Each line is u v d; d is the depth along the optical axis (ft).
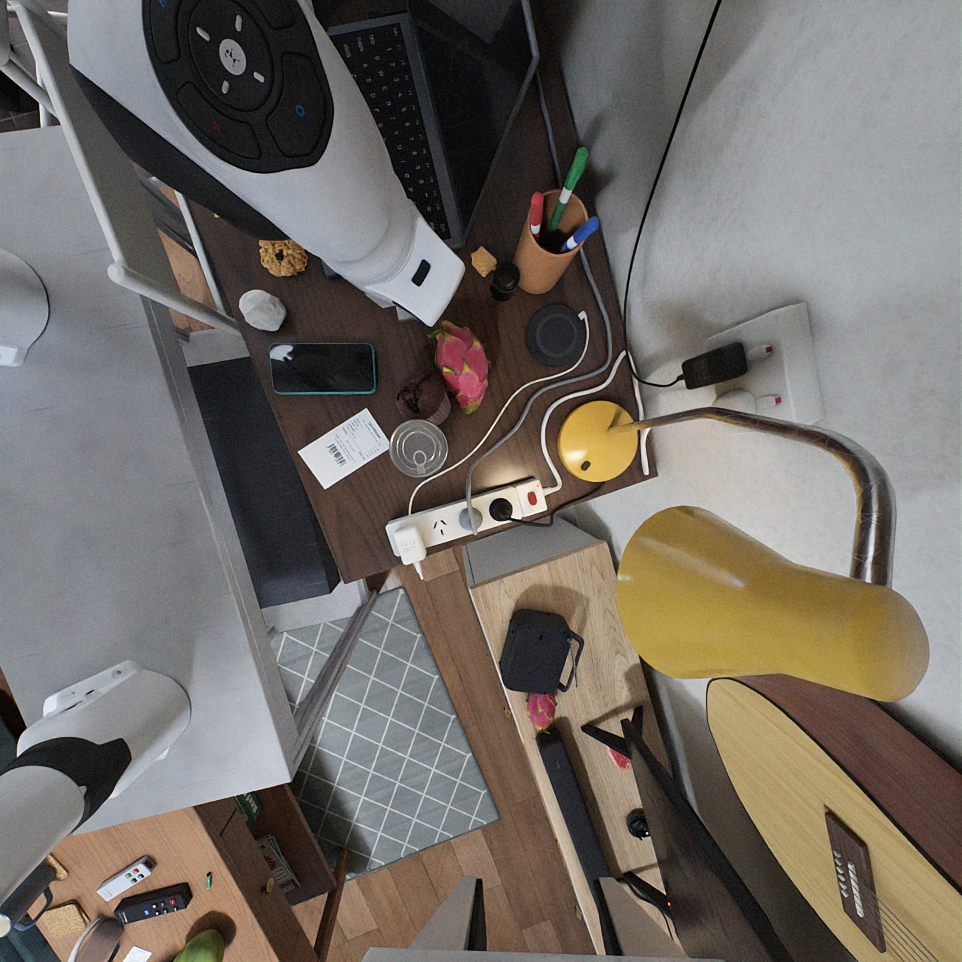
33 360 1.452
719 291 1.134
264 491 3.096
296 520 3.153
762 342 0.953
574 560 2.576
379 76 1.353
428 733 4.448
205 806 2.989
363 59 1.341
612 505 2.511
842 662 0.409
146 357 1.487
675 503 1.756
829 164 0.773
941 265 0.666
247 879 3.122
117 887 2.764
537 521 3.801
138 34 0.424
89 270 1.427
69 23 0.486
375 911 4.754
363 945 4.811
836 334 0.864
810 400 0.933
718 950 1.869
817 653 0.430
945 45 0.583
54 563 1.564
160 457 1.544
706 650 0.562
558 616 2.454
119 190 1.311
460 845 4.731
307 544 3.190
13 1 1.120
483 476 1.640
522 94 0.877
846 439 0.594
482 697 4.467
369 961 0.178
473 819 4.670
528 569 2.557
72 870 2.781
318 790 4.422
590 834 2.689
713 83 0.947
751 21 0.823
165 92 0.418
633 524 2.287
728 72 0.904
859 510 0.513
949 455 0.741
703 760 2.443
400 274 0.879
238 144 0.439
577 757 2.801
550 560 2.580
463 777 4.576
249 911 2.967
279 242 1.387
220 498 1.710
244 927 2.983
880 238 0.734
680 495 1.694
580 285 1.563
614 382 1.634
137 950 2.920
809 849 1.190
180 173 0.571
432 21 1.176
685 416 1.079
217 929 2.964
